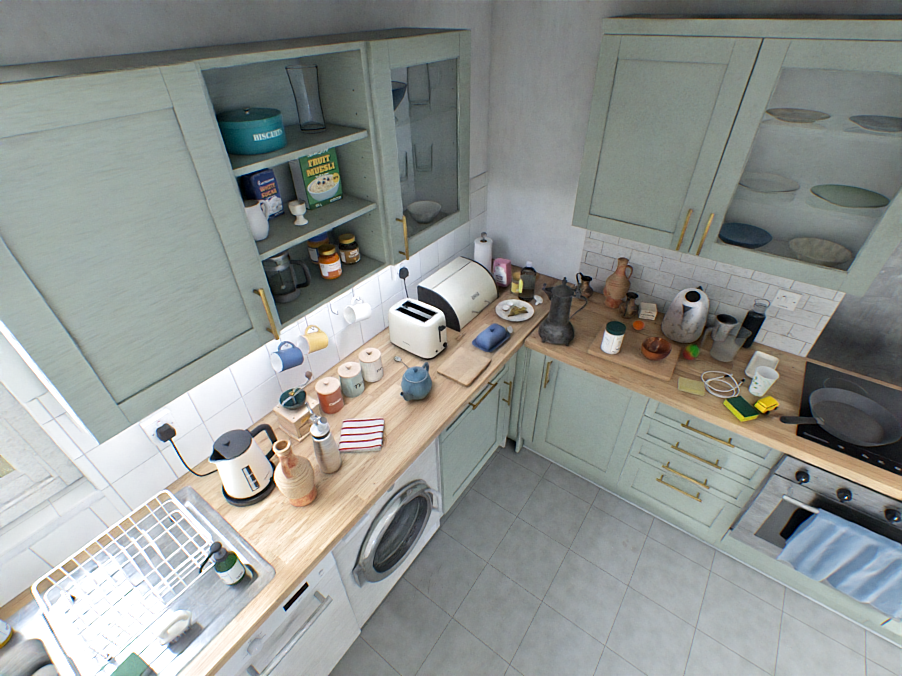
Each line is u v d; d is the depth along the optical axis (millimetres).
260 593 1246
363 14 1505
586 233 2320
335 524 1405
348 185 1519
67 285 850
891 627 1780
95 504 1342
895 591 1577
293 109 1400
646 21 1446
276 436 1691
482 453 2397
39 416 1142
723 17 1404
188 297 1050
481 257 2470
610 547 2234
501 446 2745
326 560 1422
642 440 2062
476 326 2225
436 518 2237
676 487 2094
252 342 1235
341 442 1649
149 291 974
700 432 1803
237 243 1094
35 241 789
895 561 1530
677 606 2015
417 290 2217
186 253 1010
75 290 863
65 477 1323
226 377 1562
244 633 1169
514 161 2366
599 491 2485
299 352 1679
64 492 1321
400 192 1512
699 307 1964
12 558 1213
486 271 2363
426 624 1977
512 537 2285
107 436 1003
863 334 1817
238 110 1201
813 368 1925
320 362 1927
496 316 2290
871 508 1544
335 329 1931
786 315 1952
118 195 865
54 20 921
